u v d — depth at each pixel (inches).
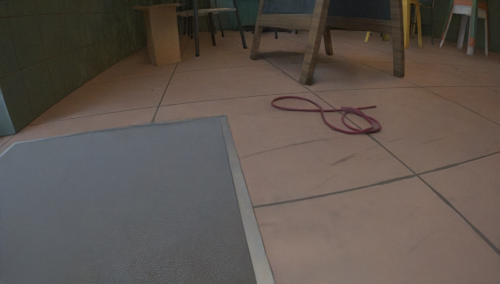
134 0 70.41
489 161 13.13
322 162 14.43
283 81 30.54
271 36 88.59
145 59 54.56
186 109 23.08
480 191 10.76
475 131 17.13
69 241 9.12
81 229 9.80
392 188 11.90
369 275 7.77
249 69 37.35
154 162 14.79
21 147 17.28
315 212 10.88
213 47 64.59
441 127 17.99
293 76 32.73
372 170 13.42
